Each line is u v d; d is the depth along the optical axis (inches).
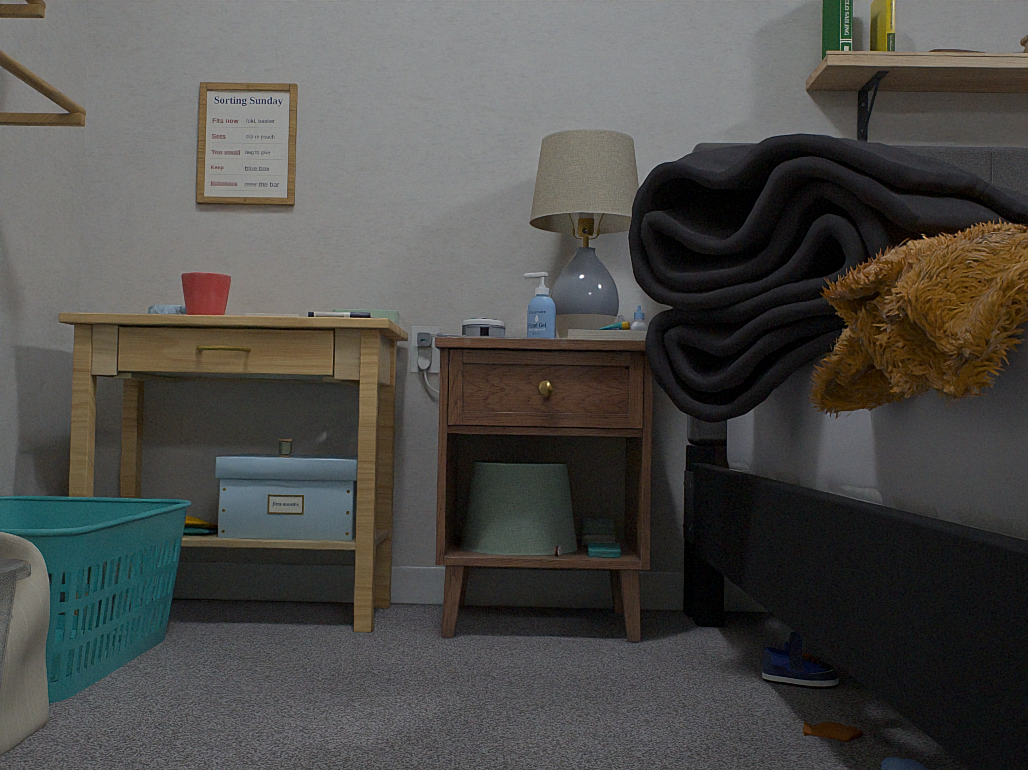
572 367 83.53
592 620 91.86
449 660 75.58
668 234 68.74
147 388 99.56
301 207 99.78
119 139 100.28
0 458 85.55
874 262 48.73
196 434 99.35
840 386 50.75
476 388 83.62
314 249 99.64
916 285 39.98
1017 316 37.10
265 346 85.69
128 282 99.88
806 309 60.51
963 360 37.07
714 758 54.63
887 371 44.88
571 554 86.10
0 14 81.23
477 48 99.91
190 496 99.19
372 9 100.19
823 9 98.21
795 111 99.19
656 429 98.58
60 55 94.99
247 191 99.58
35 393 91.43
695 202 73.96
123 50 100.52
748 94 99.32
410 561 98.65
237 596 98.38
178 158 100.13
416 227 99.53
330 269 99.56
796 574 56.85
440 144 99.71
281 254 99.69
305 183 99.84
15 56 86.73
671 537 98.27
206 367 85.72
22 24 87.82
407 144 99.77
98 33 100.61
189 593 98.46
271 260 99.69
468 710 62.71
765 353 63.93
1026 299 37.23
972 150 94.74
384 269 99.47
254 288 99.64
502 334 85.72
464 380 83.66
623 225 96.07
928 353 39.84
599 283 89.94
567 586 97.85
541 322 87.92
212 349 84.35
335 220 99.69
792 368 62.92
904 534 40.85
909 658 40.07
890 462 50.71
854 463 56.17
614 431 83.25
